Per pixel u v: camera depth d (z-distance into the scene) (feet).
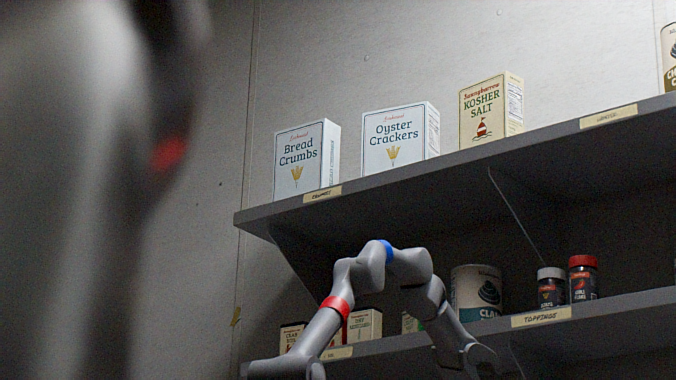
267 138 13.152
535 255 10.563
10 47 0.375
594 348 9.671
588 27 10.983
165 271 13.493
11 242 0.367
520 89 10.475
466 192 10.535
